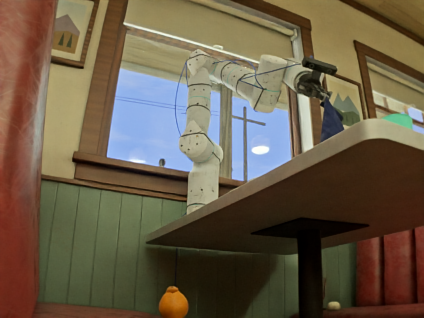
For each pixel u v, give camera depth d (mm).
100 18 1783
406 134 517
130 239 1498
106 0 1834
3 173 296
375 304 1664
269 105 1413
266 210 888
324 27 2533
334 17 2637
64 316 619
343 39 2585
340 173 631
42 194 1404
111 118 1761
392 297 1555
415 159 561
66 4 1711
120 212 1518
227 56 2183
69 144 1519
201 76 1624
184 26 2077
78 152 1475
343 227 1056
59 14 1677
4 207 289
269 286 1688
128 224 1515
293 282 1748
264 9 2291
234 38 2208
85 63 1670
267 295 1668
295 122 2234
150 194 1588
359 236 1247
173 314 829
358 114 2345
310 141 2116
